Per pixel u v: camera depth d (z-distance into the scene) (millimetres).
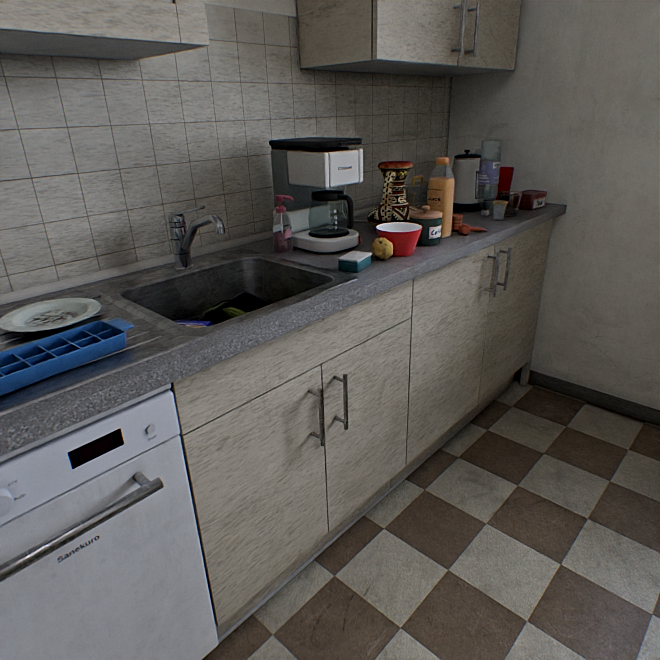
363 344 1356
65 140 1200
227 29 1434
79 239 1283
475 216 1975
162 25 979
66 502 824
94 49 1056
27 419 720
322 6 1518
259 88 1564
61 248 1256
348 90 1850
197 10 1023
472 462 1977
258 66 1541
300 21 1593
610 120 1941
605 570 1502
